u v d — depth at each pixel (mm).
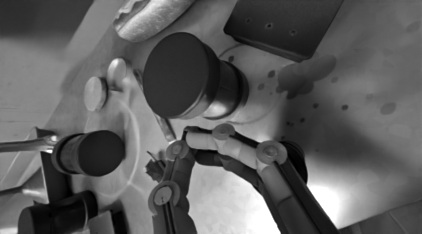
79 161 243
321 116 163
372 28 149
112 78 335
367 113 147
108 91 342
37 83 394
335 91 159
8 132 461
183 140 113
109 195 316
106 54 355
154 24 247
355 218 146
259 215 184
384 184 138
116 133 319
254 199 188
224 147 97
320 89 165
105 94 337
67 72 408
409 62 136
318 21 153
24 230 267
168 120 258
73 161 248
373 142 143
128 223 286
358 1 155
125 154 302
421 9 135
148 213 265
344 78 156
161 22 246
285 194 69
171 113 136
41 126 501
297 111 173
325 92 163
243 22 188
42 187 402
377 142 142
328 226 60
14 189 384
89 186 351
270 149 85
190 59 130
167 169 101
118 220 283
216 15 229
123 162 303
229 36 217
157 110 144
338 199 152
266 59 192
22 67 352
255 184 100
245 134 198
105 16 352
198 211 221
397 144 136
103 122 343
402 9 140
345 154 152
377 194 140
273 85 186
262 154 84
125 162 300
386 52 143
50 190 363
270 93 187
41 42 333
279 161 79
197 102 126
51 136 359
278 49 166
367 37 150
